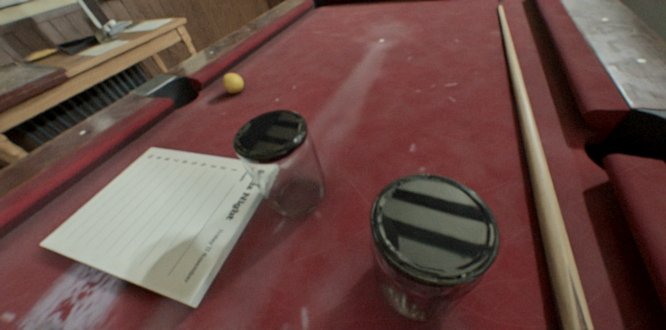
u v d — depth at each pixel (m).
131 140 0.520
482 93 0.464
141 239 0.326
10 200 0.386
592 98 0.352
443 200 0.172
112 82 1.874
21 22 1.499
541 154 0.322
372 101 0.501
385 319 0.235
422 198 0.176
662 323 0.204
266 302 0.261
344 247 0.291
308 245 0.300
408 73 0.560
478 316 0.226
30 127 1.615
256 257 0.299
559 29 0.516
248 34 0.819
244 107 0.562
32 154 0.473
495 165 0.343
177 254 0.302
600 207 0.280
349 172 0.374
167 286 0.275
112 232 0.342
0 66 1.327
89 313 0.281
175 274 0.284
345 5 1.049
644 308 0.212
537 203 0.282
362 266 0.273
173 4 2.285
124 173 0.432
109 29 1.459
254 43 0.771
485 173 0.336
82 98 1.825
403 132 0.420
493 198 0.307
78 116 1.820
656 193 0.241
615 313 0.213
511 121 0.400
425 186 0.182
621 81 0.365
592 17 0.527
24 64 1.312
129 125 0.503
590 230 0.264
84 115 1.760
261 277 0.281
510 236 0.272
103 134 0.490
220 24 2.778
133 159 0.483
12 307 0.301
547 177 0.295
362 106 0.494
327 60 0.677
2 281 0.329
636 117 0.327
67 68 1.221
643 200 0.239
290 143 0.241
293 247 0.301
